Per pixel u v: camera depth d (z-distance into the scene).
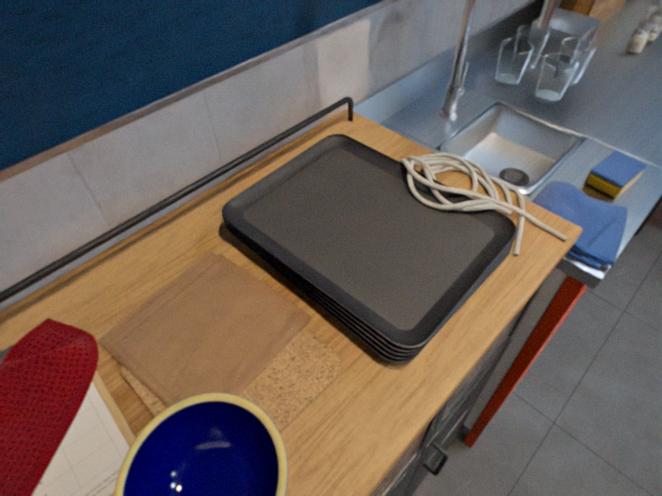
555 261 0.630
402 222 0.636
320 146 0.748
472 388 0.867
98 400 0.498
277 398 0.497
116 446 0.465
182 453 0.437
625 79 1.119
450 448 1.410
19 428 0.476
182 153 0.668
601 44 1.248
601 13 1.295
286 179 0.700
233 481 0.431
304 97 0.797
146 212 0.624
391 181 0.695
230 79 0.661
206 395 0.425
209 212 0.701
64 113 0.517
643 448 1.405
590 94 1.074
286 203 0.664
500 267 0.623
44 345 0.536
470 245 0.606
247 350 0.532
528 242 0.654
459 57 0.913
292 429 0.479
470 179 0.748
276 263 0.591
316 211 0.652
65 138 0.533
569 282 0.757
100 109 0.545
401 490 0.893
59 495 0.435
